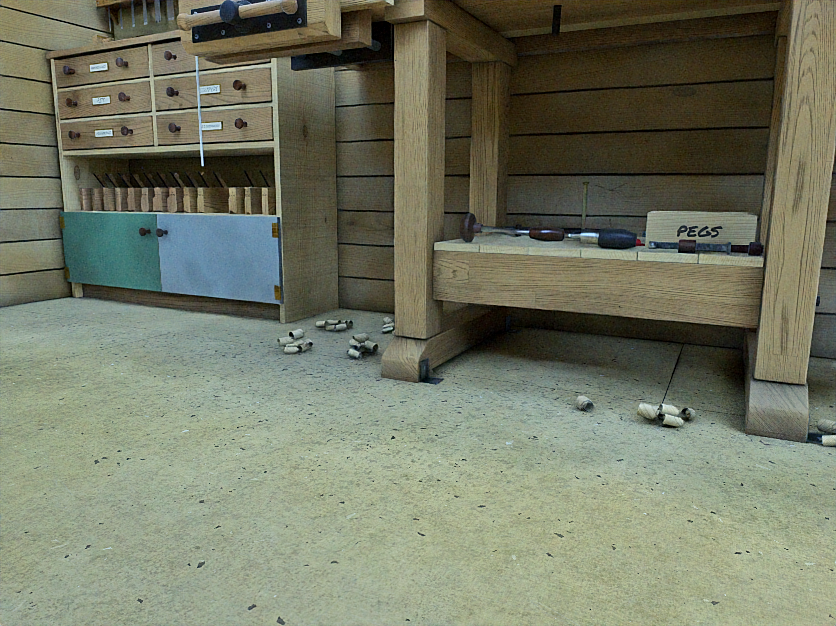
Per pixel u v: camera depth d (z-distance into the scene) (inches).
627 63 64.69
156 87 79.23
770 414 40.67
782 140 39.44
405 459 37.43
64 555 27.15
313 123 77.50
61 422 42.95
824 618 23.29
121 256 86.59
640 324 68.57
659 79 63.58
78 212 89.24
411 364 52.47
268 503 31.99
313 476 35.10
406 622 23.12
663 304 45.50
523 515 30.95
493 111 64.82
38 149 88.23
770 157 54.29
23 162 86.51
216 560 26.95
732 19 57.78
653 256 45.29
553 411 45.85
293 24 46.92
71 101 85.44
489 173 66.15
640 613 23.65
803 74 38.34
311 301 80.56
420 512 31.20
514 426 42.85
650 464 36.86
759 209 61.49
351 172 81.97
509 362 59.16
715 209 63.28
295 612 23.63
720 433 41.69
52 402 47.03
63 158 90.08
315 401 47.77
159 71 78.54
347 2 47.27
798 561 26.99
